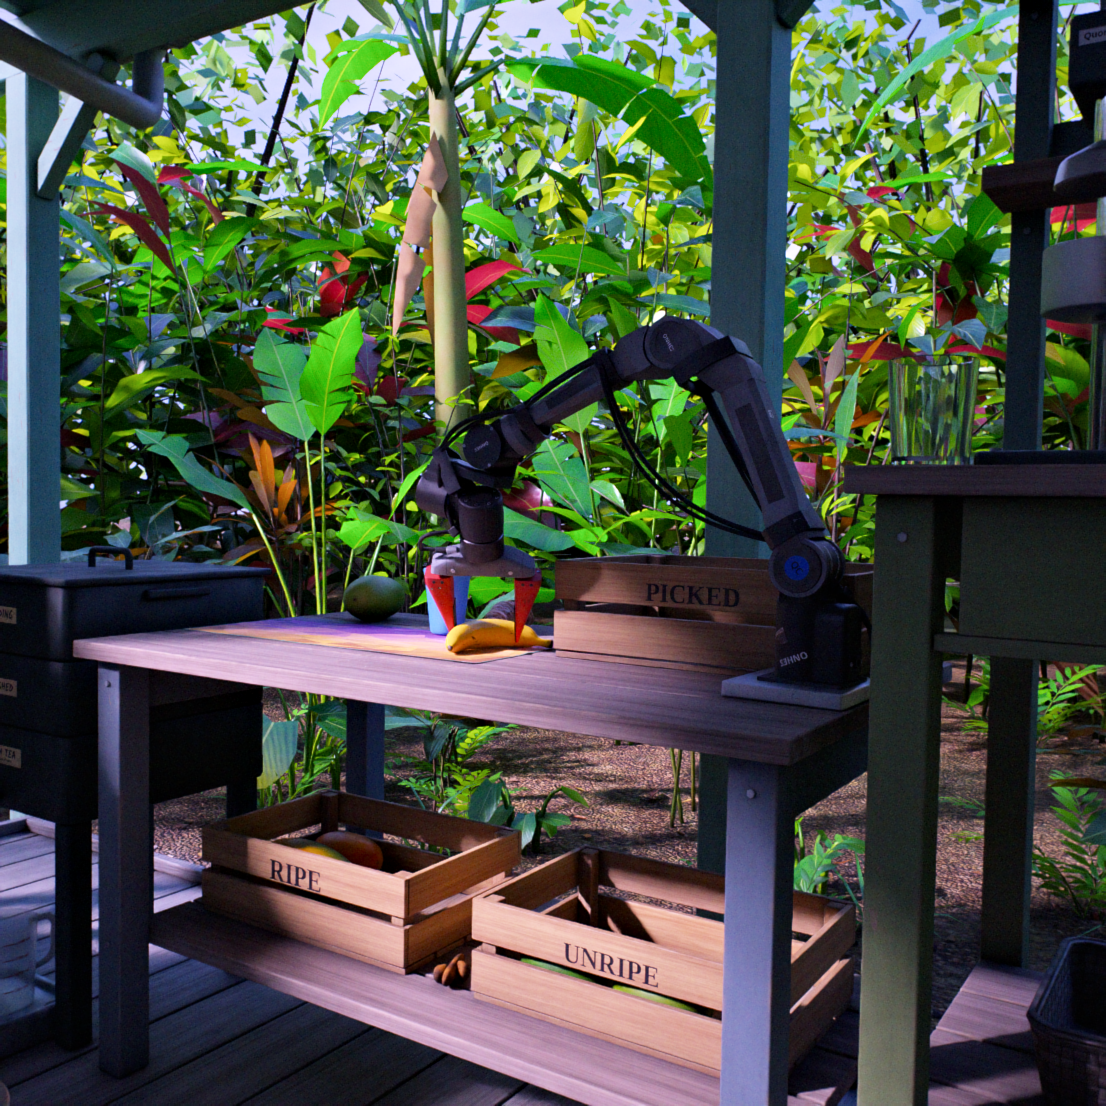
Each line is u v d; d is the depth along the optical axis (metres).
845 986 1.350
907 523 0.924
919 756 0.924
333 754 4.024
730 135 1.647
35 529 2.692
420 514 5.918
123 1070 1.548
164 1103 1.487
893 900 0.939
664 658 1.356
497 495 1.369
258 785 3.301
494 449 1.330
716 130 1.659
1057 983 1.143
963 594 0.905
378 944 1.455
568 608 1.442
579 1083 1.181
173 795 1.740
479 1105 1.496
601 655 1.411
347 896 1.484
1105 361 1.110
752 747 0.979
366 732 1.944
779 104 1.646
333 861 1.497
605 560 1.534
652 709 1.090
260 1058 1.610
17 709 1.646
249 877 1.717
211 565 1.935
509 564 1.405
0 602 1.663
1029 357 1.358
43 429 2.699
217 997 1.804
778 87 1.641
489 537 1.373
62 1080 1.541
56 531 2.739
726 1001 1.028
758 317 1.631
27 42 2.254
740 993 1.020
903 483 0.900
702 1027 1.198
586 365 1.266
